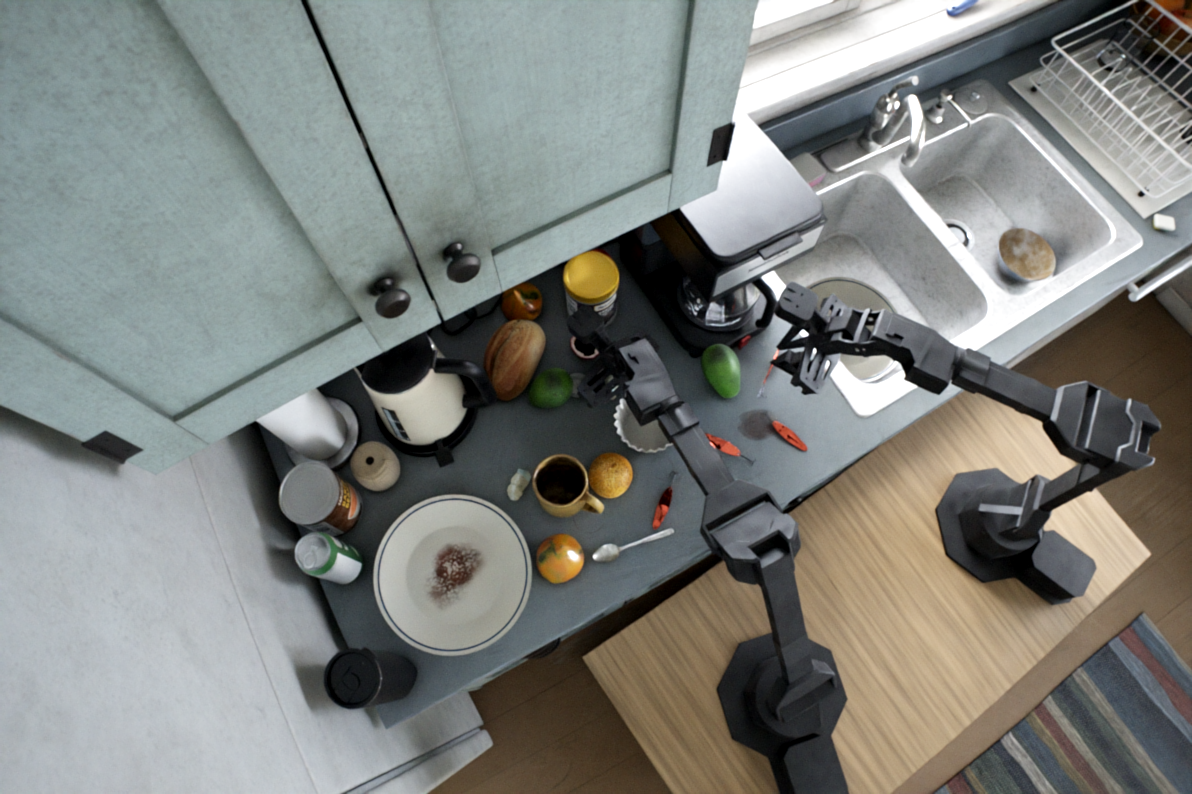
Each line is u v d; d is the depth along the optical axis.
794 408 1.182
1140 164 1.369
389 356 0.978
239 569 0.853
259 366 0.628
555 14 0.458
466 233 0.615
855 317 0.875
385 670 0.870
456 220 0.592
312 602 1.059
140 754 0.490
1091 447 0.757
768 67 1.168
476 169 0.560
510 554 1.088
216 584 0.768
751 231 0.923
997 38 1.393
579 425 1.176
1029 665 1.076
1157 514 2.015
